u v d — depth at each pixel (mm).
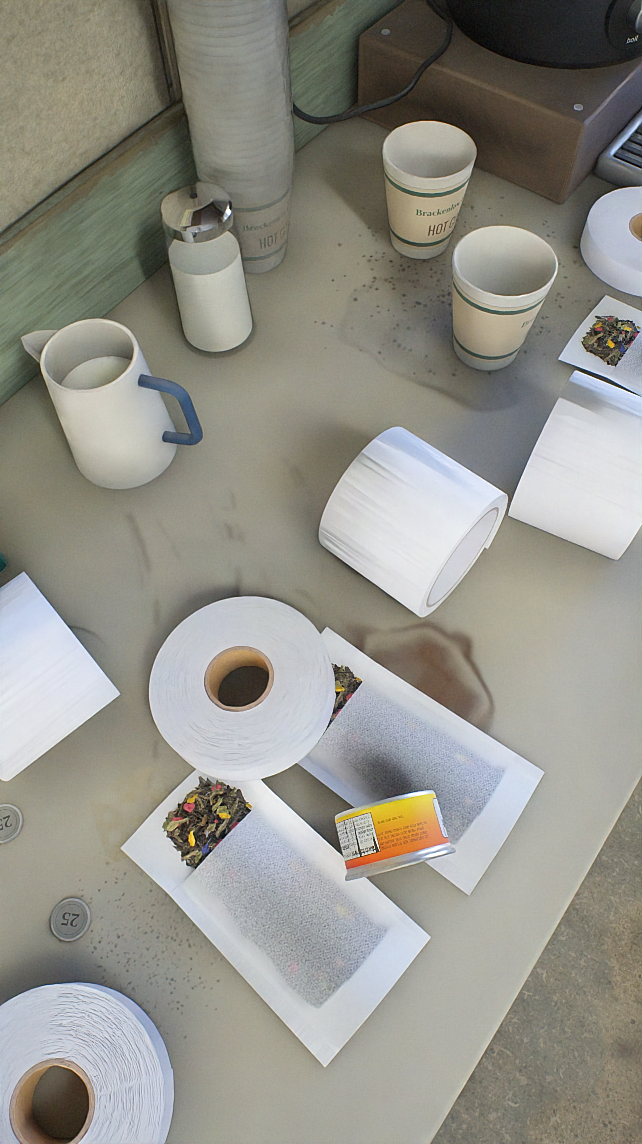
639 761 504
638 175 736
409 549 481
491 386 646
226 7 495
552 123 686
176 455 619
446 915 465
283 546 580
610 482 506
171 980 451
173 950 458
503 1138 1144
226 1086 426
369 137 798
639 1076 1176
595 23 667
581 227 732
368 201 752
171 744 485
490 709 522
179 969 453
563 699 524
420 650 541
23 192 566
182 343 673
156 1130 395
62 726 465
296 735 478
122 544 583
